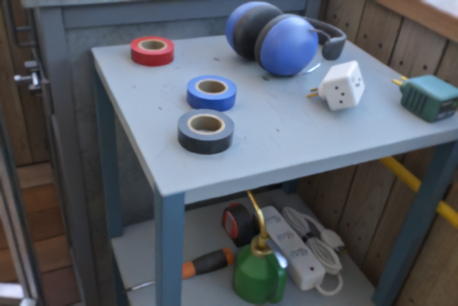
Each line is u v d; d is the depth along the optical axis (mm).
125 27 726
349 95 556
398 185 811
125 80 607
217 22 787
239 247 892
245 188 475
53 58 692
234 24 636
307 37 609
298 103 594
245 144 509
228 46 724
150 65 644
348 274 859
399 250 726
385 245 872
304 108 584
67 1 643
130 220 967
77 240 919
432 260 768
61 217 1631
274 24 602
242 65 672
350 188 946
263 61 614
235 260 865
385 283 773
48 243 1530
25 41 1566
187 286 809
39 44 1024
